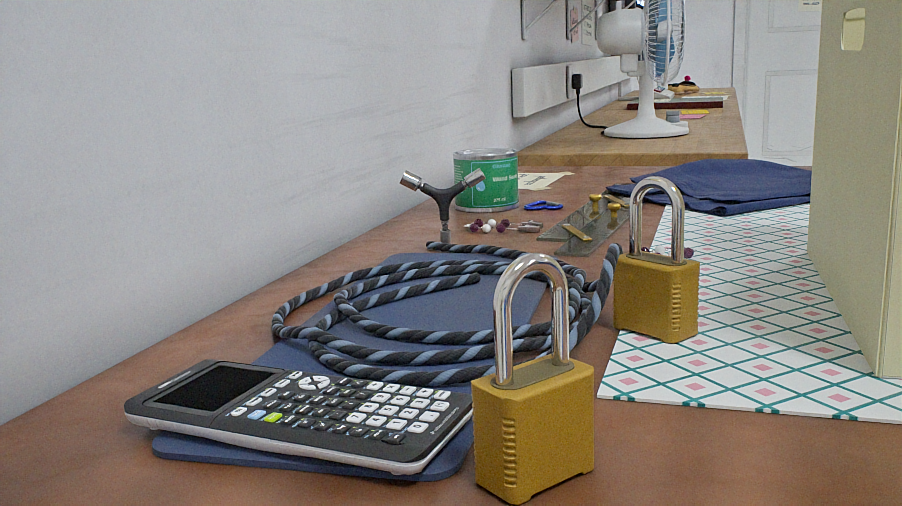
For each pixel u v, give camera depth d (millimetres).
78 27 560
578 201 1123
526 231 946
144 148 629
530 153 1674
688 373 513
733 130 1926
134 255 622
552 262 380
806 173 1188
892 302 480
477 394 381
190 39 678
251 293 748
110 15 589
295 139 850
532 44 1879
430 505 381
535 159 1669
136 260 624
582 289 693
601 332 602
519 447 370
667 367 525
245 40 756
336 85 936
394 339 595
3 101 504
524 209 1084
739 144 1660
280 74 817
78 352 570
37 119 530
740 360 530
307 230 882
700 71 5260
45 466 437
